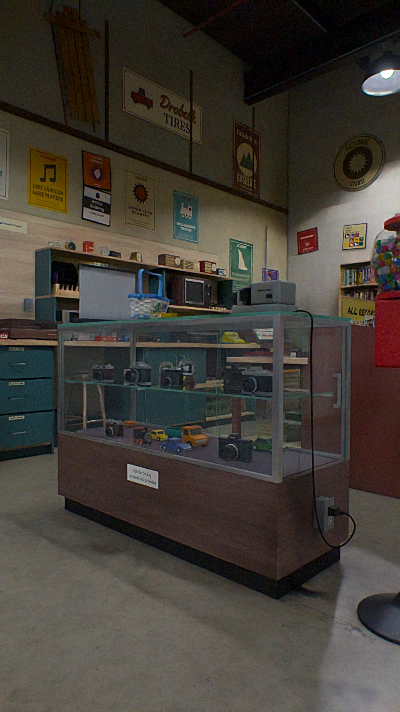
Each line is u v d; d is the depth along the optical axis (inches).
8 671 49.67
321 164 273.17
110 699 45.78
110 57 196.09
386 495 110.46
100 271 101.88
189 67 228.23
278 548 62.84
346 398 75.91
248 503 65.87
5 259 165.01
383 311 57.84
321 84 272.69
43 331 151.92
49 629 57.15
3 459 143.22
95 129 191.57
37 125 174.02
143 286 208.65
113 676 49.00
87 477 92.35
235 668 50.34
